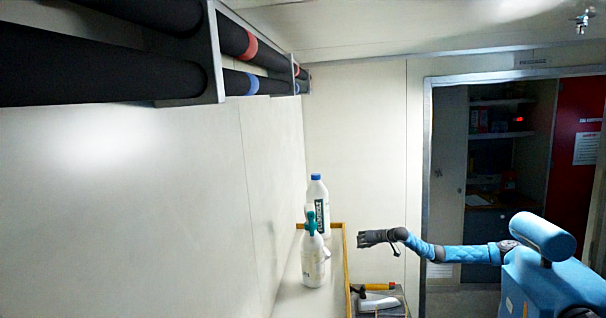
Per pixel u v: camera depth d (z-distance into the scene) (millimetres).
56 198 201
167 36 297
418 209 1711
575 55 1443
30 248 182
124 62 182
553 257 1049
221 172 493
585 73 1476
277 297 848
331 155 1705
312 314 771
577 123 2537
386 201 1724
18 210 177
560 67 1459
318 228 1143
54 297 196
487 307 2781
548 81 2589
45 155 195
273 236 848
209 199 443
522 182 3029
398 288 1752
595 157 2578
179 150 364
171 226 340
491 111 3095
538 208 2723
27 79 124
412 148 1640
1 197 168
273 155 894
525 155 2961
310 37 888
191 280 379
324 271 884
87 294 222
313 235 821
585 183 2637
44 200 193
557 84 2495
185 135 380
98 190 237
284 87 757
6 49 116
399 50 1352
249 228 630
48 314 192
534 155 2823
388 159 1670
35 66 127
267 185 804
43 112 195
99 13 245
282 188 1012
